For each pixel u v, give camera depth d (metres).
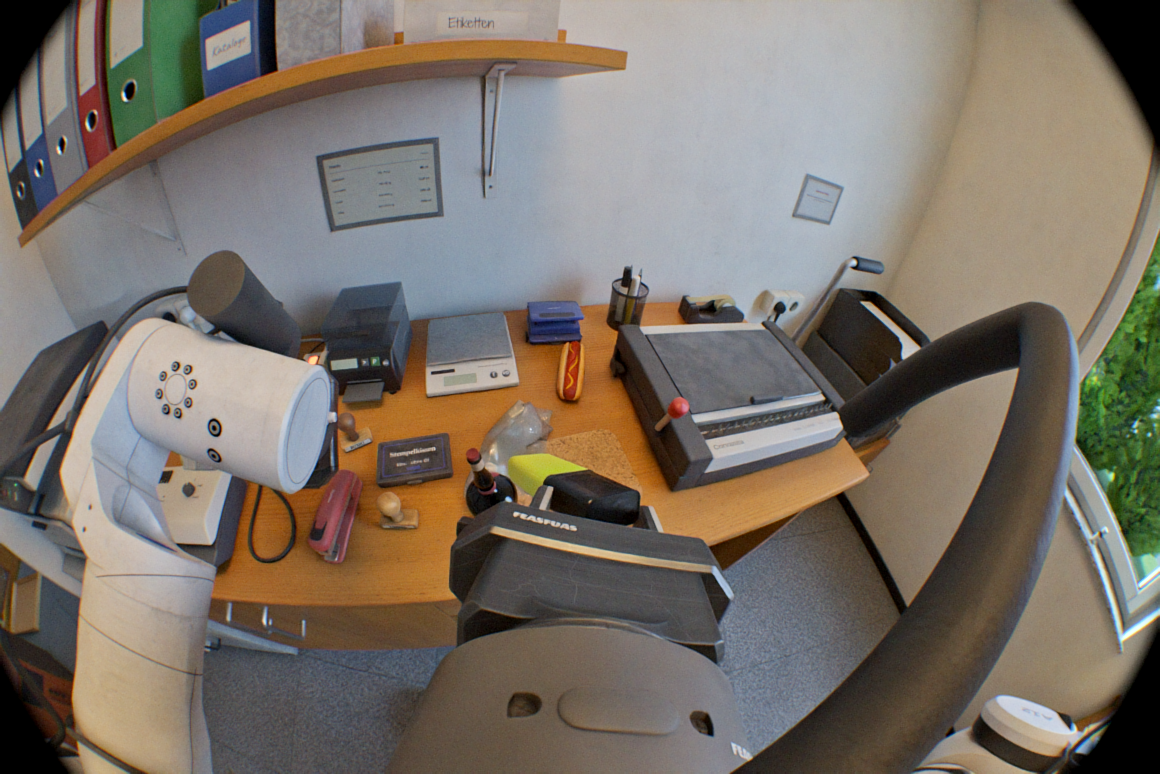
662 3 0.398
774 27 0.430
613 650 0.063
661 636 0.086
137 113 0.118
